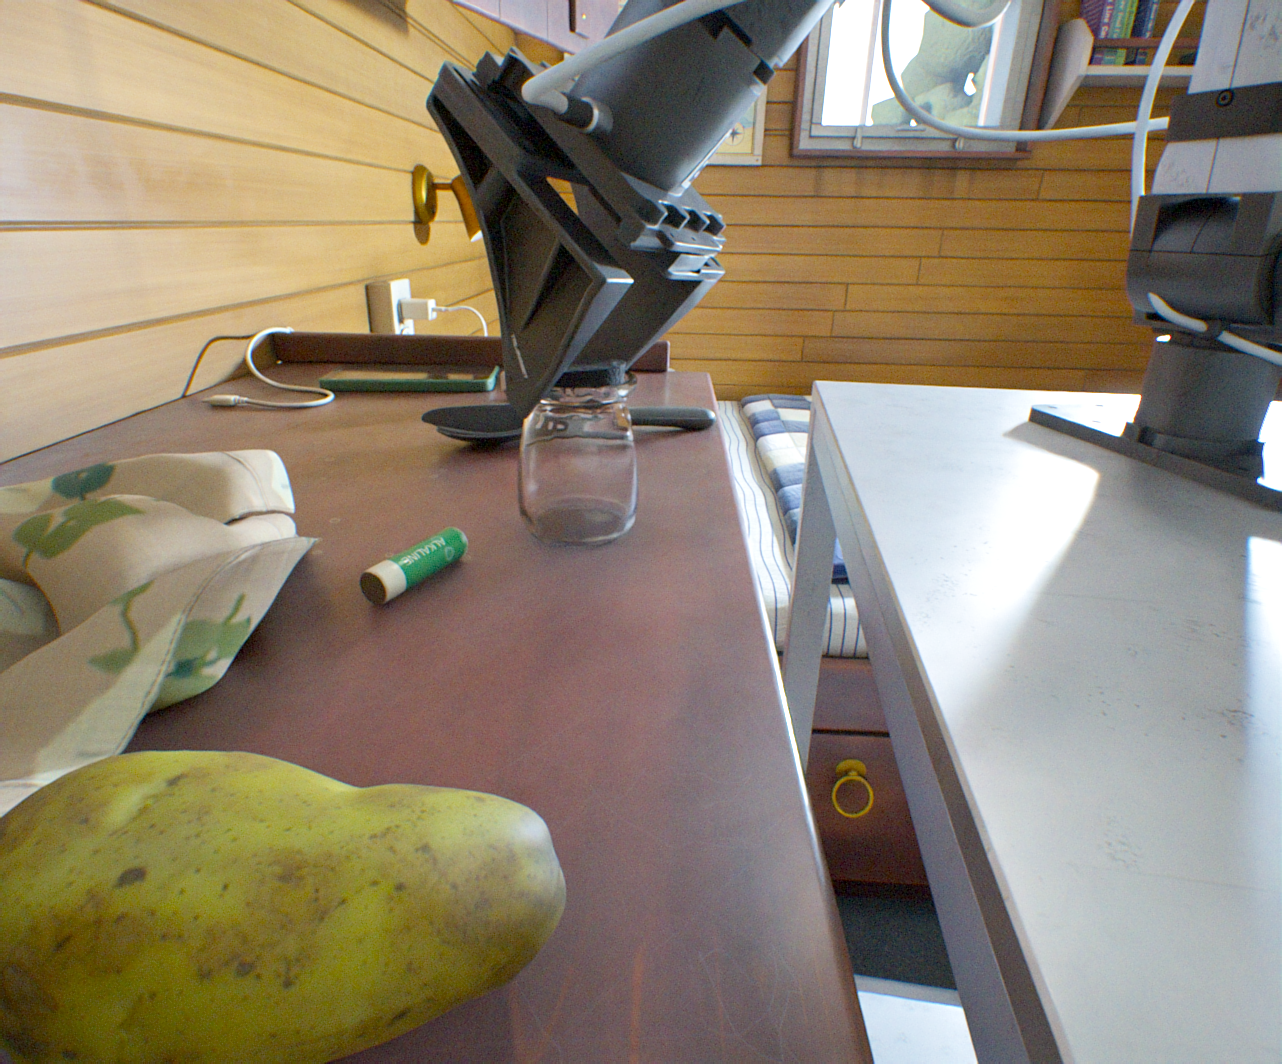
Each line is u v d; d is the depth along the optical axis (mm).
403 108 1060
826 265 1932
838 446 459
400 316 986
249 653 249
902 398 585
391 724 216
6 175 433
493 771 198
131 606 204
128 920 107
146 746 205
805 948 152
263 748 205
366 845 118
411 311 985
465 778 196
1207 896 153
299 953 106
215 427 510
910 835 1045
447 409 470
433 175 1208
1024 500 372
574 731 214
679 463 452
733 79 251
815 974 147
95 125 498
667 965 148
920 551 312
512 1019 137
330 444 477
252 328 696
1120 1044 125
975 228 1882
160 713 219
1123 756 193
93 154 497
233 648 235
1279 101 336
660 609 282
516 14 838
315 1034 106
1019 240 1886
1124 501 373
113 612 202
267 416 540
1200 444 413
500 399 602
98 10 497
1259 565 305
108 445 467
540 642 259
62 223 476
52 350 470
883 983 876
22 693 192
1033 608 267
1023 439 478
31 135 449
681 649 256
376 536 342
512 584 299
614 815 185
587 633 265
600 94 260
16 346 445
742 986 144
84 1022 106
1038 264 1905
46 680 193
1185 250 386
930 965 1058
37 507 298
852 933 1103
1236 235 363
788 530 1143
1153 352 435
